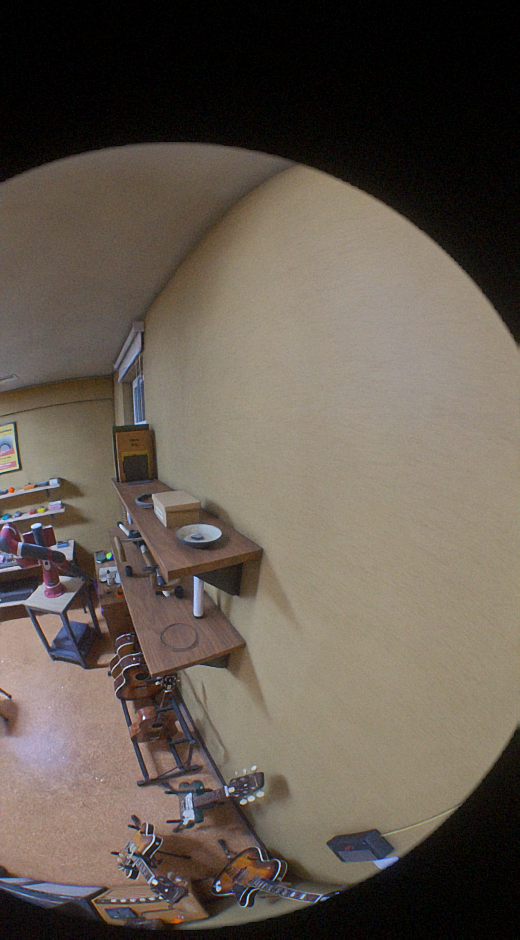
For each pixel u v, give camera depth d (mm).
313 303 214
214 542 524
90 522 2826
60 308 701
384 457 219
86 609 2816
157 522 675
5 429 2058
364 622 278
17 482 2341
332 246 108
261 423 435
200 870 383
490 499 86
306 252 154
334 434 286
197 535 555
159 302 734
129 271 519
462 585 129
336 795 243
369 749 216
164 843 612
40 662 2021
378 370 181
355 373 215
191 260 428
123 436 1112
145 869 226
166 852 519
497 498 76
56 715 1515
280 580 471
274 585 493
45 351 1187
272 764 519
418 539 191
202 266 401
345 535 305
